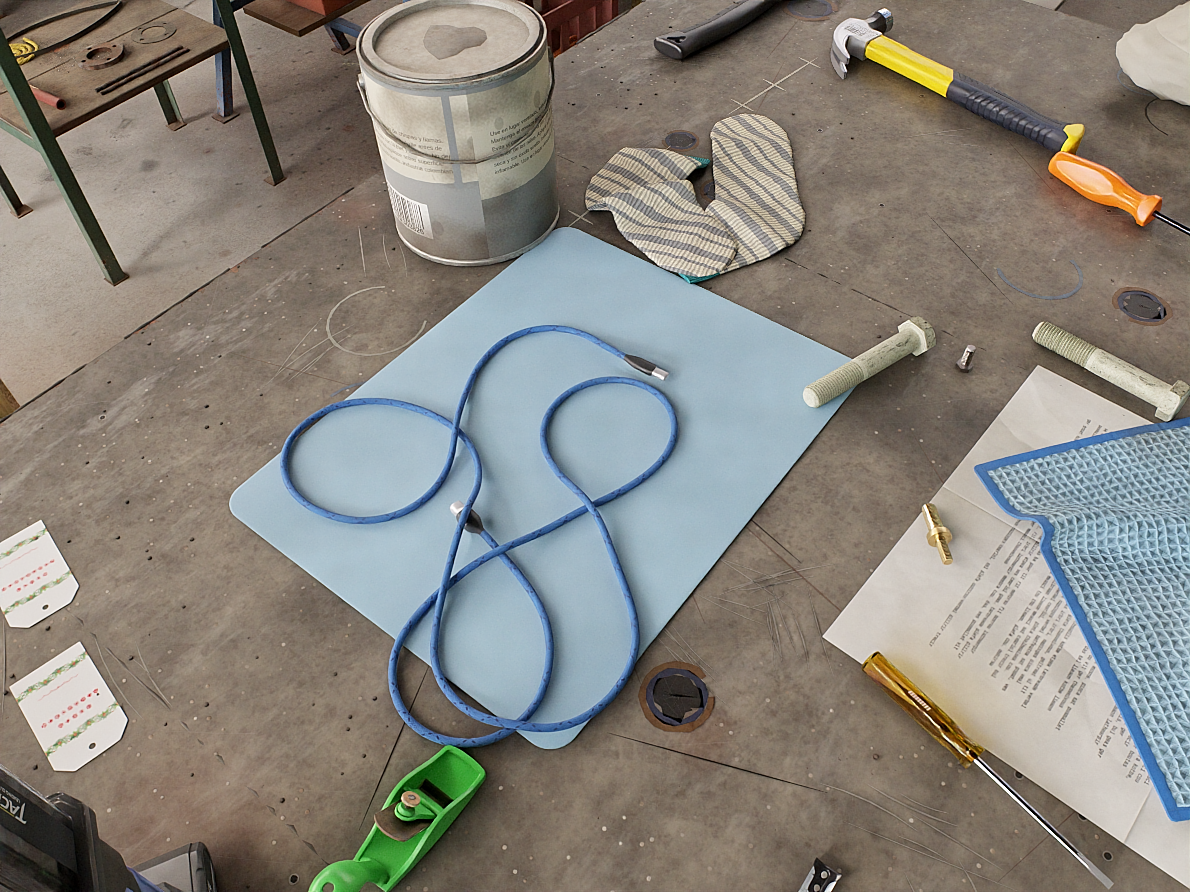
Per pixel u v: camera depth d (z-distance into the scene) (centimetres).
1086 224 94.7
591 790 60.1
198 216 252.7
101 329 225.8
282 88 292.6
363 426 79.3
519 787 60.3
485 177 84.6
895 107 108.6
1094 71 113.2
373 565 70.7
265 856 57.8
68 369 217.6
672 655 65.9
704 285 89.8
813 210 96.8
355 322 87.5
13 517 74.3
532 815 59.2
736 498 74.0
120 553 72.0
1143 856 56.7
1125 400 79.9
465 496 74.5
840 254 92.3
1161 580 68.4
